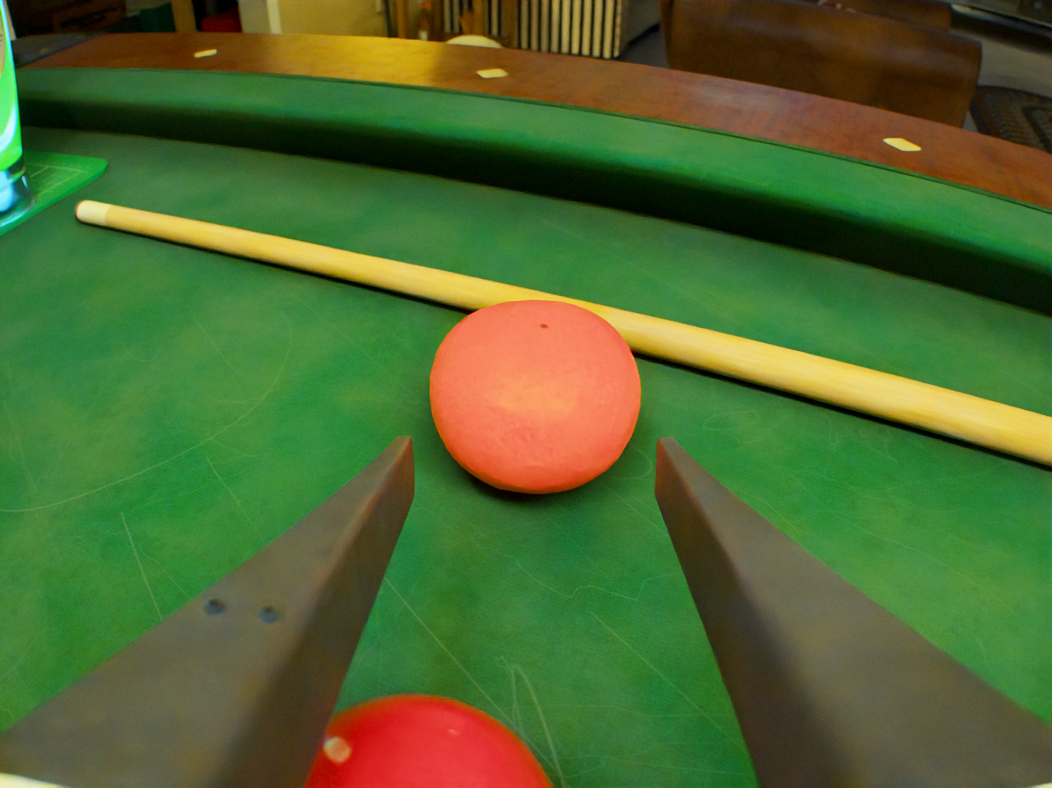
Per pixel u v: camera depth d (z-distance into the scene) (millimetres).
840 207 306
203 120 430
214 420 248
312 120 390
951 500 222
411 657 181
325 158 434
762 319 301
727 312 304
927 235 297
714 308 306
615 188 359
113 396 258
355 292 313
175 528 210
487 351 199
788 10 1650
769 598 89
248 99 405
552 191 385
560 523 216
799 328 296
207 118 425
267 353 279
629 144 341
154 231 346
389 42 501
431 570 202
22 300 312
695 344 262
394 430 246
